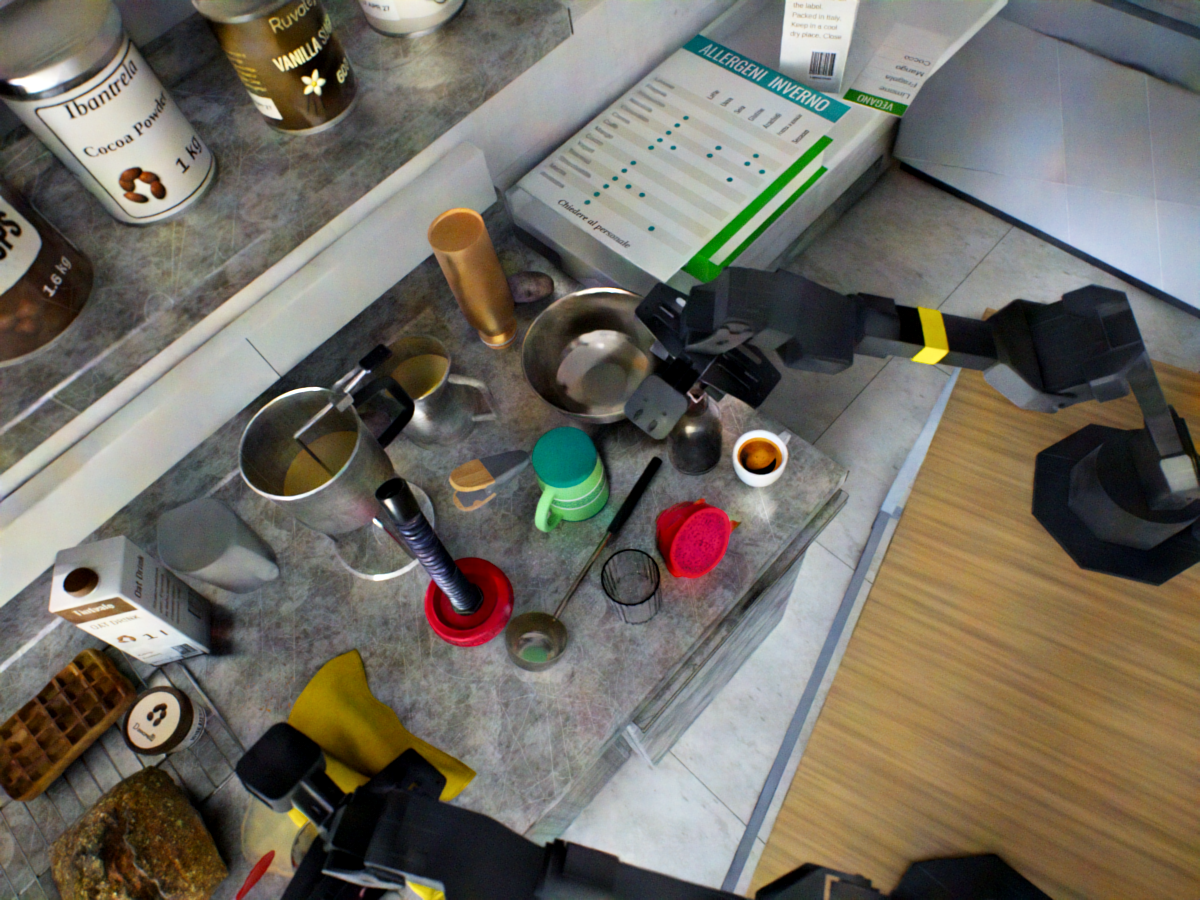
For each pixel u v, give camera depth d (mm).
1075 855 812
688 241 1074
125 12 697
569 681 910
